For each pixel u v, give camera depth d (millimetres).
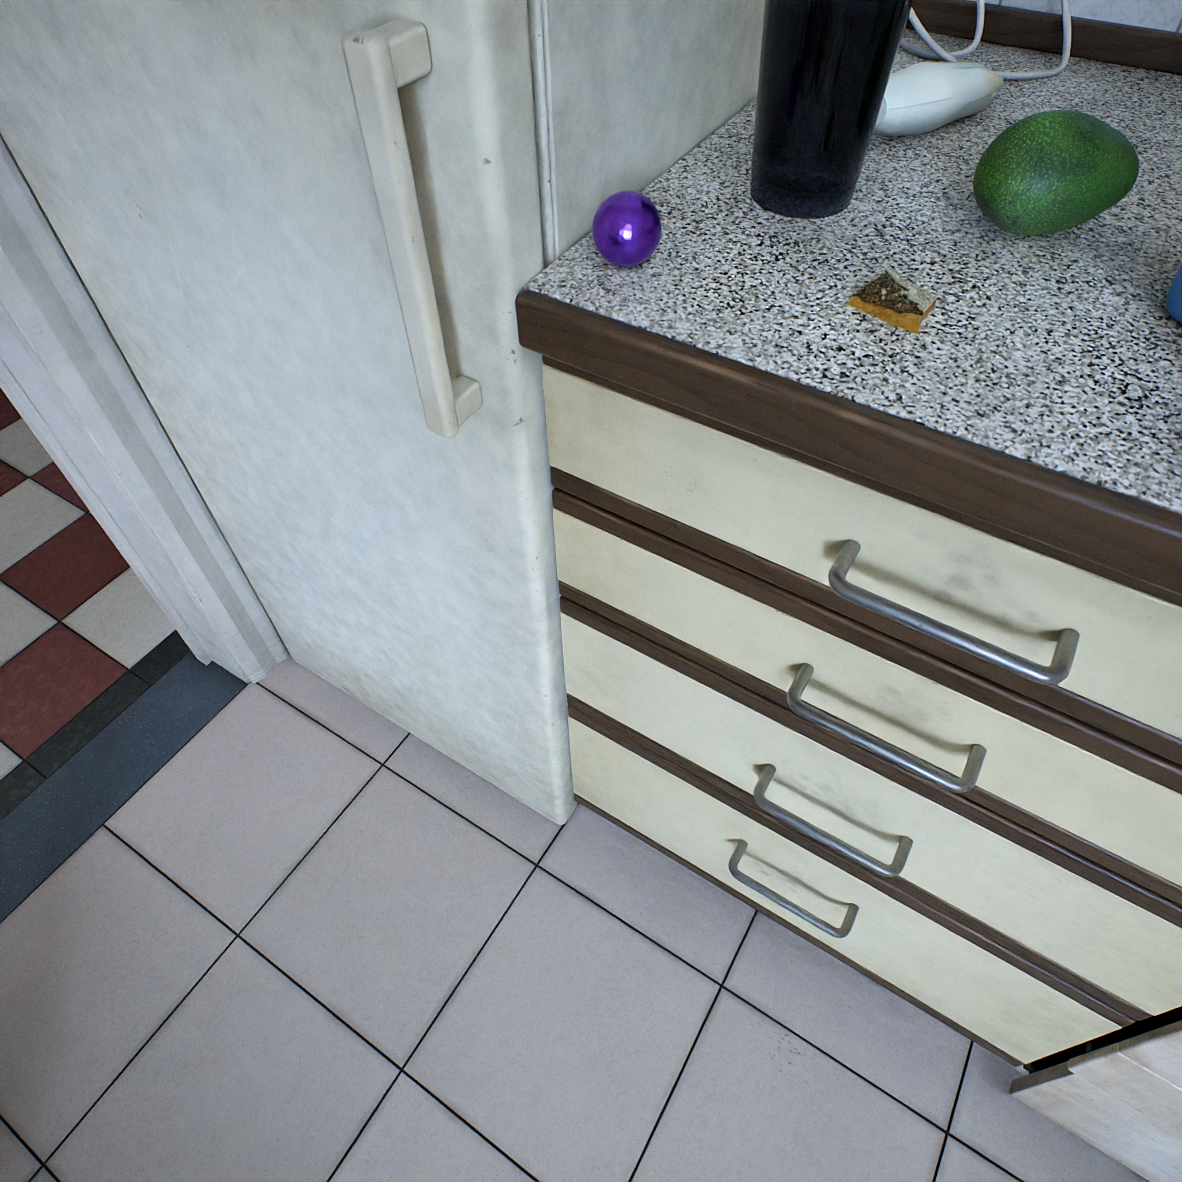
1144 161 582
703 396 447
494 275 472
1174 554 358
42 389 891
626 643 721
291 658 1386
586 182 502
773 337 446
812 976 1054
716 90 604
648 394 471
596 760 948
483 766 1135
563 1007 1034
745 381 425
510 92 407
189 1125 958
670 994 1042
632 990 1046
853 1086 975
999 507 391
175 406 867
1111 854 553
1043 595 438
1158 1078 702
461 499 667
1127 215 531
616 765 926
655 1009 1031
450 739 1135
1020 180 472
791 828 795
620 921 1101
